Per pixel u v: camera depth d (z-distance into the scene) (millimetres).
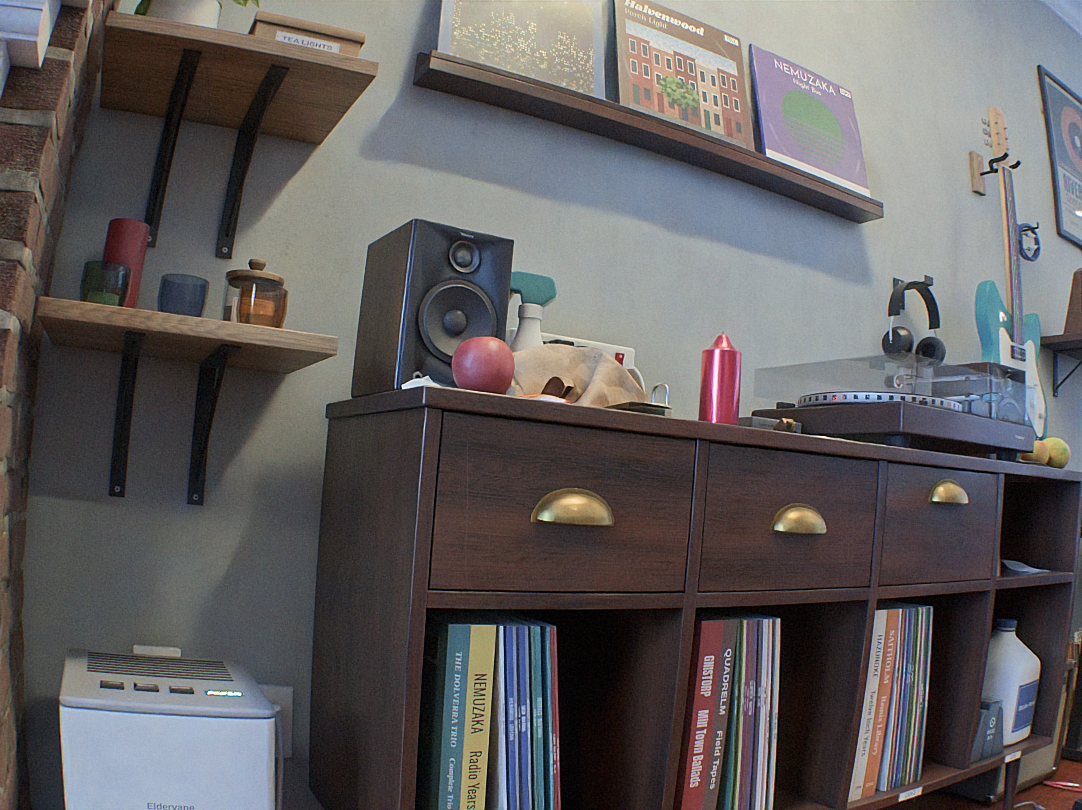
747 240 1668
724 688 1072
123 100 1083
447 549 884
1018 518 1650
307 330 1254
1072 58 2550
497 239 1088
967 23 2176
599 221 1505
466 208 1386
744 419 1345
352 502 1073
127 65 972
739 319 1646
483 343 945
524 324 1191
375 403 1011
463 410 893
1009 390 1633
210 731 819
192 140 1176
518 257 1426
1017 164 2001
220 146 1196
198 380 1172
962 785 1706
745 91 1654
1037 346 2009
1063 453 1518
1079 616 2317
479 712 910
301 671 1220
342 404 1142
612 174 1523
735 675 1083
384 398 983
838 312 1783
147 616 1117
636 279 1536
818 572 1133
